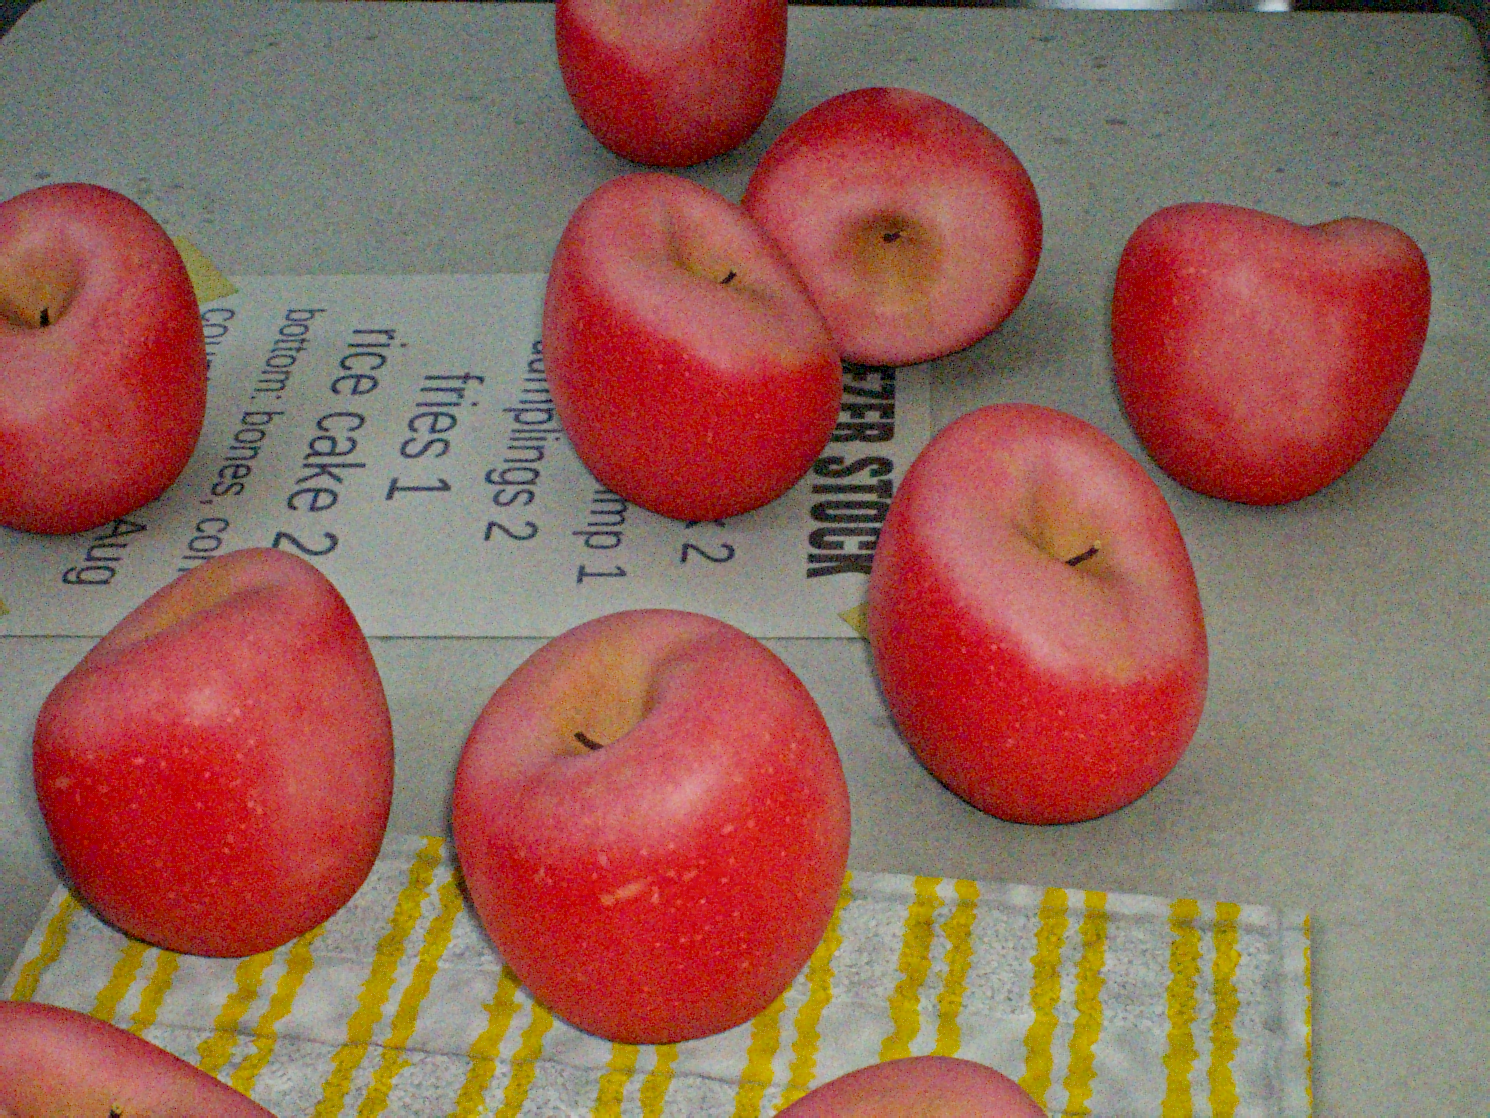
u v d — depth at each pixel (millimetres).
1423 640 635
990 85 922
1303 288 635
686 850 471
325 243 841
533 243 834
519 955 503
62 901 570
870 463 713
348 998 541
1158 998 530
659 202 667
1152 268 649
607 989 492
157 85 955
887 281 727
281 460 728
